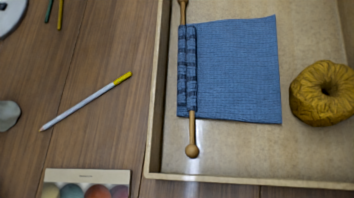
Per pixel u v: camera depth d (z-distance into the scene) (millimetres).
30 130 460
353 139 346
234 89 390
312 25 409
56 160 431
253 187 359
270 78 386
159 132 388
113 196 383
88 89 463
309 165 347
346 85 317
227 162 370
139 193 388
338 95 318
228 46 413
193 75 399
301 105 332
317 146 353
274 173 353
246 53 407
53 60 500
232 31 421
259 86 387
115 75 461
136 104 435
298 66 393
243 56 406
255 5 441
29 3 563
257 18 425
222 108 383
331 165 342
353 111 311
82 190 395
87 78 471
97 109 446
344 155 343
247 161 365
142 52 465
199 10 460
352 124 353
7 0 540
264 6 437
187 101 391
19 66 512
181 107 397
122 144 417
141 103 434
